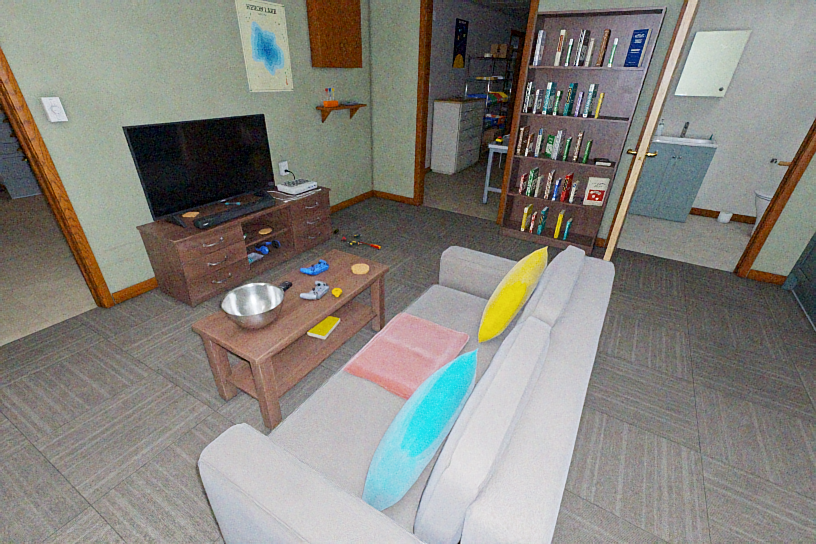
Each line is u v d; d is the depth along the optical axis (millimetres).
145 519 1395
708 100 4046
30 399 1858
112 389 1920
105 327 2346
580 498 1503
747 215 4266
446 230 3874
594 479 1573
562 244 3541
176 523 1385
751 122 3952
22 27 1891
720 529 1428
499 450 785
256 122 2826
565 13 2825
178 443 1663
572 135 3349
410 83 3950
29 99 1971
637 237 3851
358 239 3611
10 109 1948
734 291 2957
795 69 3664
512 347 1020
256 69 2976
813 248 2765
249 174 2893
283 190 3182
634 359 2228
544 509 699
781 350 2350
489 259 1984
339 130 3958
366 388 1379
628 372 2131
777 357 2291
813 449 1747
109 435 1692
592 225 3566
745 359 2264
